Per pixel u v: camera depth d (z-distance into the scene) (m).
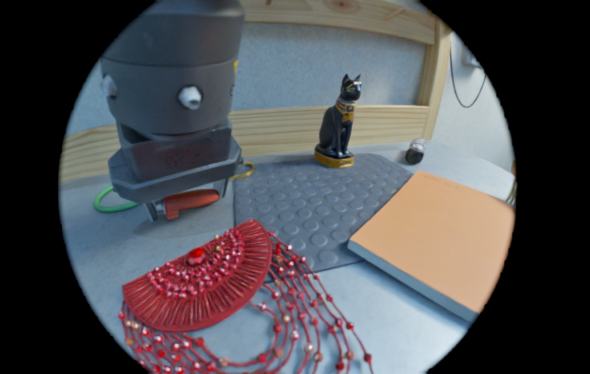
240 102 0.406
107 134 0.317
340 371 0.096
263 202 0.251
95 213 0.235
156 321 0.119
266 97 0.414
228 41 0.098
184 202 0.222
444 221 0.193
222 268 0.153
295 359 0.108
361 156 0.392
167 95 0.097
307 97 0.436
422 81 0.467
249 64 0.375
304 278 0.150
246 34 0.348
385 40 0.413
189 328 0.116
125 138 0.123
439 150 0.443
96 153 0.325
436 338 0.110
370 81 0.453
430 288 0.132
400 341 0.113
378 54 0.425
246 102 0.409
